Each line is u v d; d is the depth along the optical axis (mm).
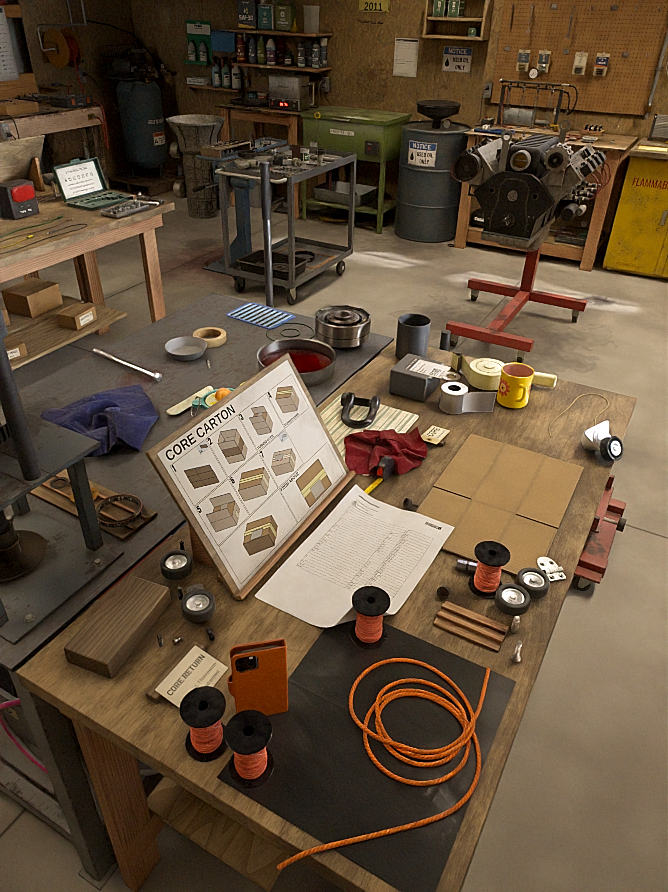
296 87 5820
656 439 3288
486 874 1653
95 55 6599
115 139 7094
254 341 2153
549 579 1238
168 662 1122
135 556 1329
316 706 1056
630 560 2578
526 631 1191
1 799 1783
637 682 2121
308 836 897
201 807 1558
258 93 6375
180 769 970
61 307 3951
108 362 2012
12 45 6001
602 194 4968
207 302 2413
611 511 2670
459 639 1173
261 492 1328
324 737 1013
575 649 2221
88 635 1118
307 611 1217
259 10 5976
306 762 980
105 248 5521
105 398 1811
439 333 4270
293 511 1386
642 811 1789
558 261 5467
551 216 3897
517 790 1826
